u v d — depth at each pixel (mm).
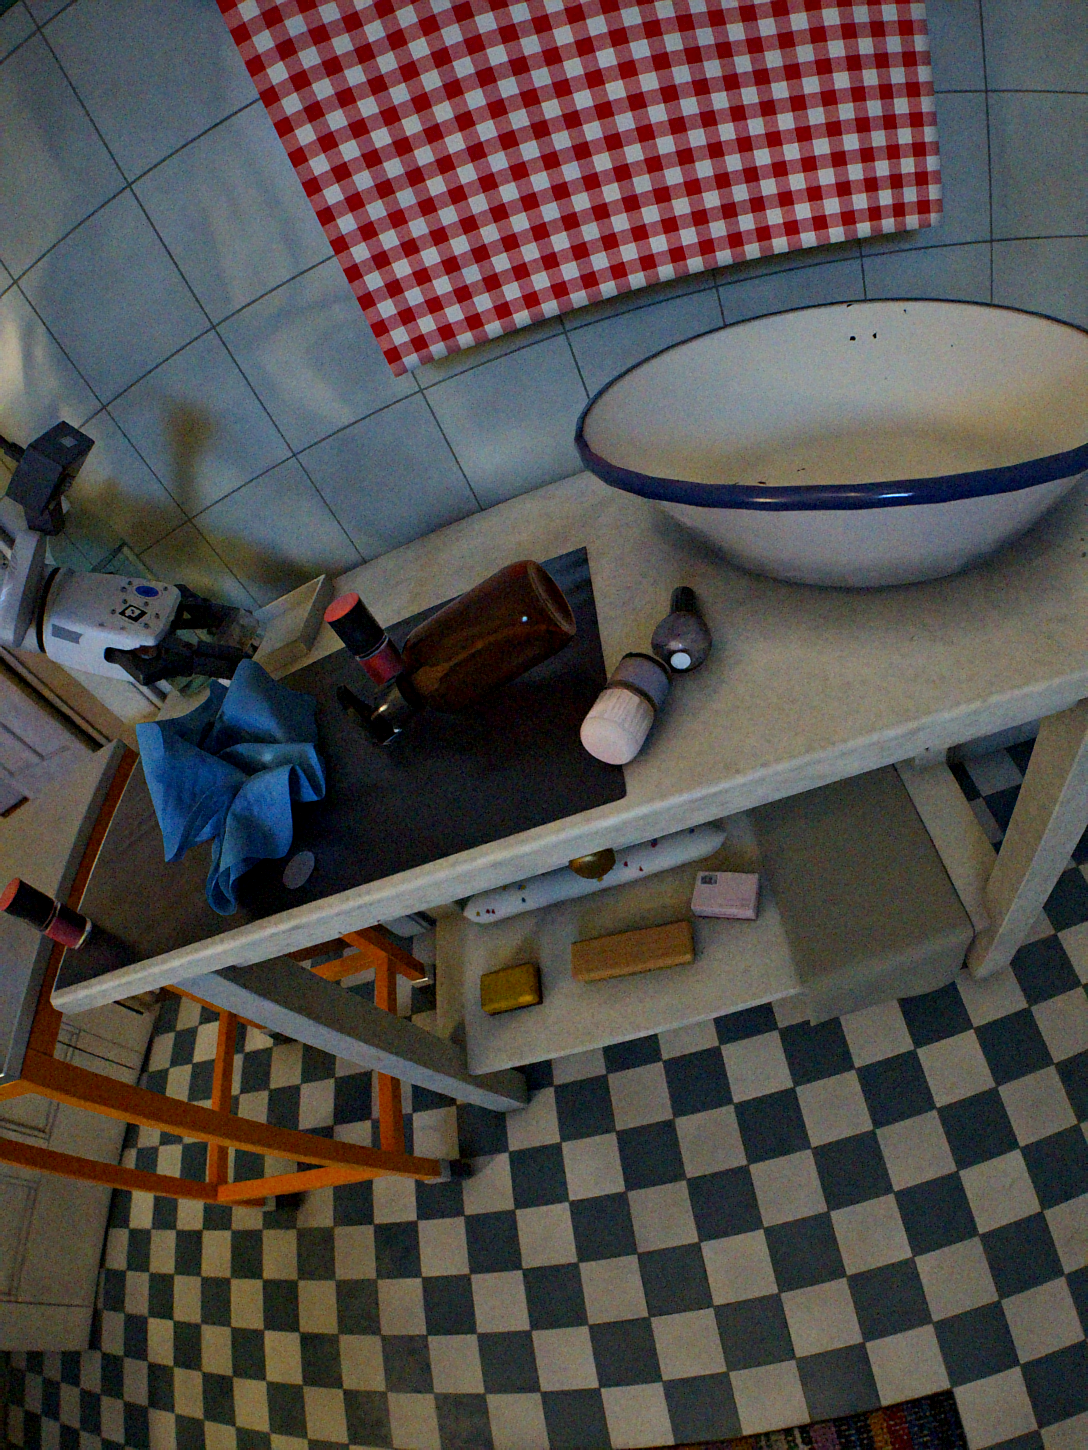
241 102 252
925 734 319
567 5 222
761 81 282
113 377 379
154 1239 951
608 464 325
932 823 897
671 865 937
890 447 474
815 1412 641
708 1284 777
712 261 387
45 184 231
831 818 939
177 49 201
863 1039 936
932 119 305
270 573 596
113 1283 897
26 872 462
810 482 463
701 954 871
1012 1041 871
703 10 236
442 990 933
